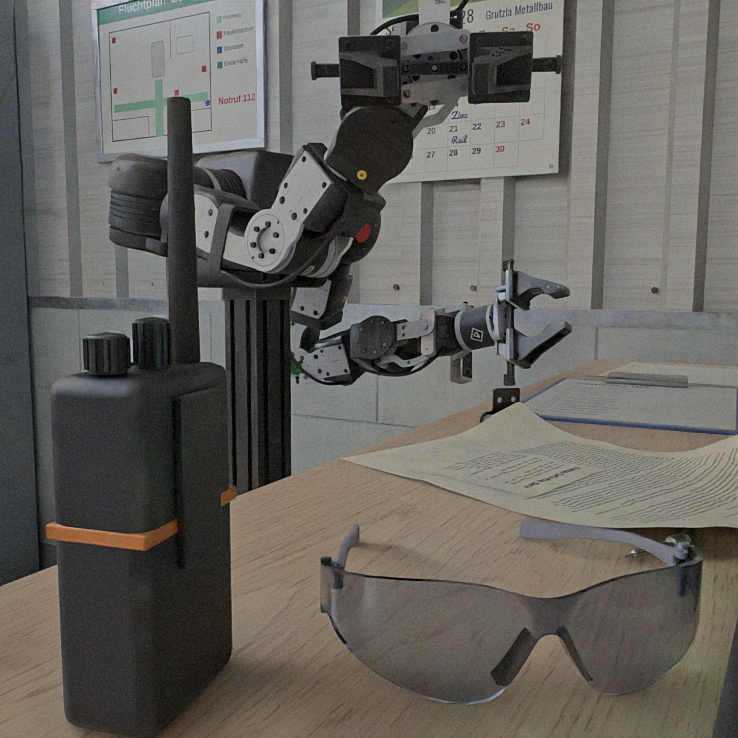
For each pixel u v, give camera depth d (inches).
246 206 31.49
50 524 9.33
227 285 37.13
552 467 22.94
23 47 91.85
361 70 21.24
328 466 23.18
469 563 15.37
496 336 40.16
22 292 93.00
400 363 42.95
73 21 88.24
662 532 17.29
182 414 9.39
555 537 15.46
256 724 9.82
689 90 56.97
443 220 68.76
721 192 57.76
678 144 57.70
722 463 21.90
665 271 59.37
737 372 46.46
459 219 68.02
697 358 58.40
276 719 9.93
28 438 94.97
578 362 62.79
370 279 72.93
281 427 40.85
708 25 56.04
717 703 10.35
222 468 10.70
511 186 65.02
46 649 11.76
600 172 61.08
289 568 15.07
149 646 9.21
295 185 27.74
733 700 6.18
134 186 32.71
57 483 9.25
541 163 62.58
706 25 56.01
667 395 36.28
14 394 92.91
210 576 10.49
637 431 28.65
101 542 9.11
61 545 9.33
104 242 87.61
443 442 26.27
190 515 9.64
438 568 15.10
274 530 17.32
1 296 90.61
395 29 25.18
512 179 65.01
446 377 68.60
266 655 11.61
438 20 23.36
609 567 15.19
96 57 84.51
